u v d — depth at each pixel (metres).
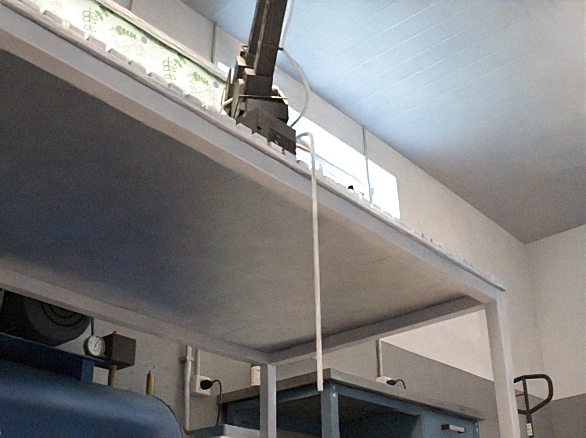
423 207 4.885
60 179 1.184
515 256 5.965
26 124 1.038
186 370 2.748
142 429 1.870
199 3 3.558
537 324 5.878
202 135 1.027
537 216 5.753
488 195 5.420
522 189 5.347
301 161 1.185
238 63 1.382
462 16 3.679
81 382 1.885
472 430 3.241
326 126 4.236
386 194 4.713
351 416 3.114
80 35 0.887
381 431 3.041
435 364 4.323
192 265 1.511
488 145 4.796
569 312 5.730
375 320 1.849
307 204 1.211
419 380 4.119
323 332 1.925
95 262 1.489
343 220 1.267
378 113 4.451
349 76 4.120
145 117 0.977
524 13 3.654
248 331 1.905
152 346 2.700
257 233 1.382
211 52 3.599
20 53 0.846
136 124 1.050
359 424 3.131
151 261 1.489
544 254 6.073
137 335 2.662
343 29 3.763
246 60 1.384
